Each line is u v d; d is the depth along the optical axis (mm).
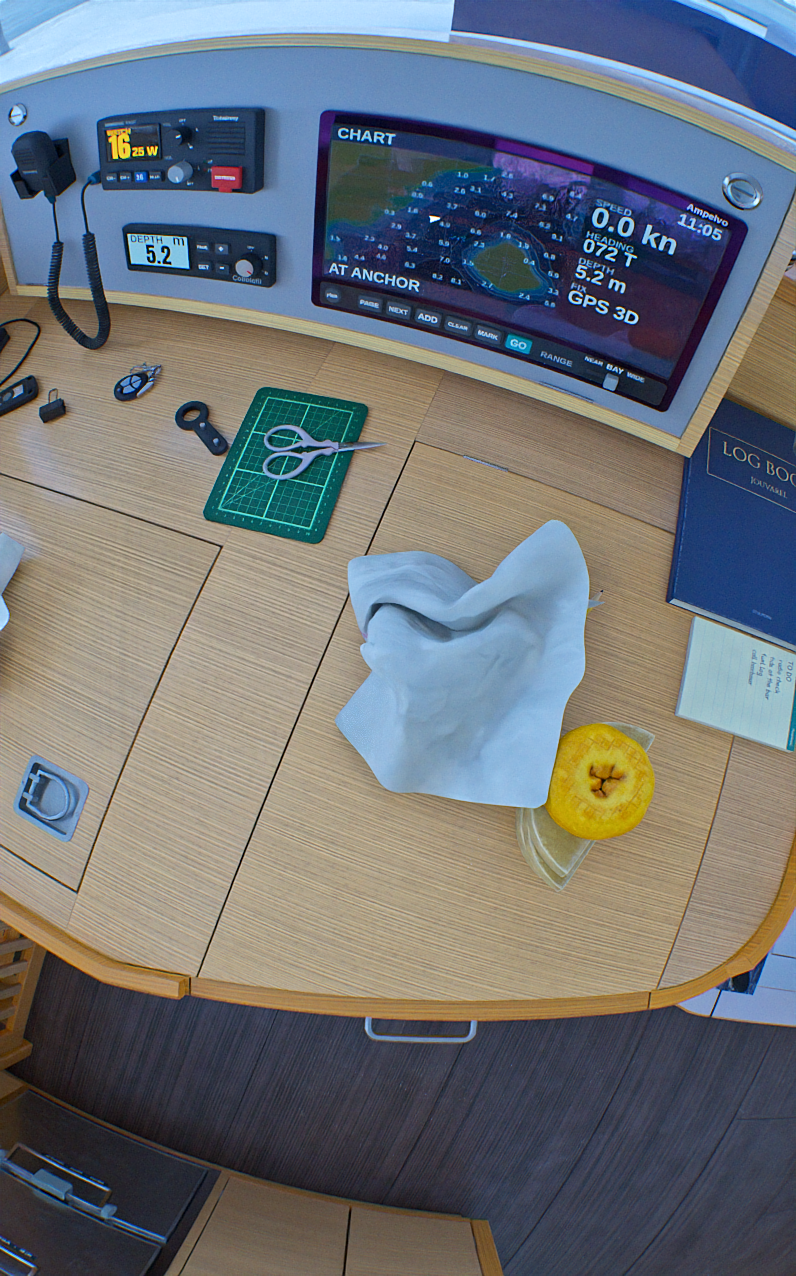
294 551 619
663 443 599
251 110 411
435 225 483
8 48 1044
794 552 606
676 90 406
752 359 606
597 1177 1020
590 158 387
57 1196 623
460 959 509
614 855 535
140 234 561
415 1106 1102
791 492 629
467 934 516
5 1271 294
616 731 463
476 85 360
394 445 655
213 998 496
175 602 604
